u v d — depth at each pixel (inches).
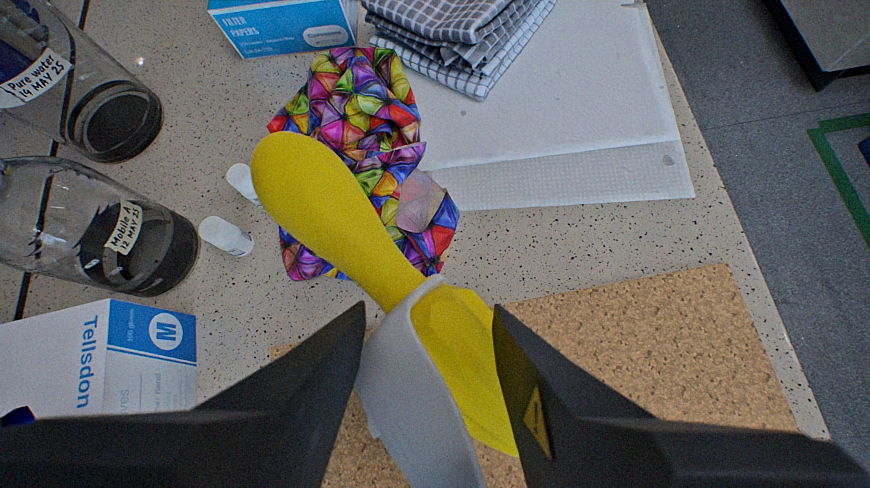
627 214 12.94
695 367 11.14
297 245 13.37
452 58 13.65
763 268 45.67
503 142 14.24
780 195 48.18
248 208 14.56
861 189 47.34
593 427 2.49
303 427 3.16
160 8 18.62
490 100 14.87
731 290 11.69
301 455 3.17
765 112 51.91
